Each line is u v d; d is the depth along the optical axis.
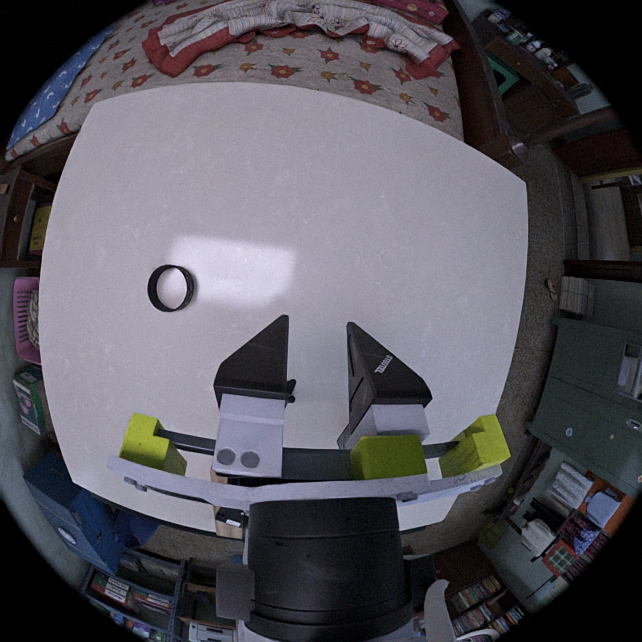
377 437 0.079
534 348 1.447
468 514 1.636
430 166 0.383
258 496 0.067
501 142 0.427
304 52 0.437
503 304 0.446
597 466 0.705
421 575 0.052
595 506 0.599
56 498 0.529
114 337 0.341
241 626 0.091
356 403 0.115
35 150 0.369
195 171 0.328
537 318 1.415
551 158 1.294
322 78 0.462
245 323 0.374
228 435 0.079
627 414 0.601
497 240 0.425
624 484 0.403
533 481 1.450
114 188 0.303
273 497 0.064
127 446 0.073
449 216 0.401
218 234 0.350
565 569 0.467
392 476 0.068
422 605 0.992
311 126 0.344
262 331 0.121
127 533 0.787
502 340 0.458
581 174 1.300
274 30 0.402
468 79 0.498
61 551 0.489
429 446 0.102
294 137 0.343
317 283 0.383
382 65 0.473
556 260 1.398
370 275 0.393
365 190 0.373
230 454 0.075
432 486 0.078
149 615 0.623
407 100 0.502
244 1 0.304
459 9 0.327
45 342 0.309
